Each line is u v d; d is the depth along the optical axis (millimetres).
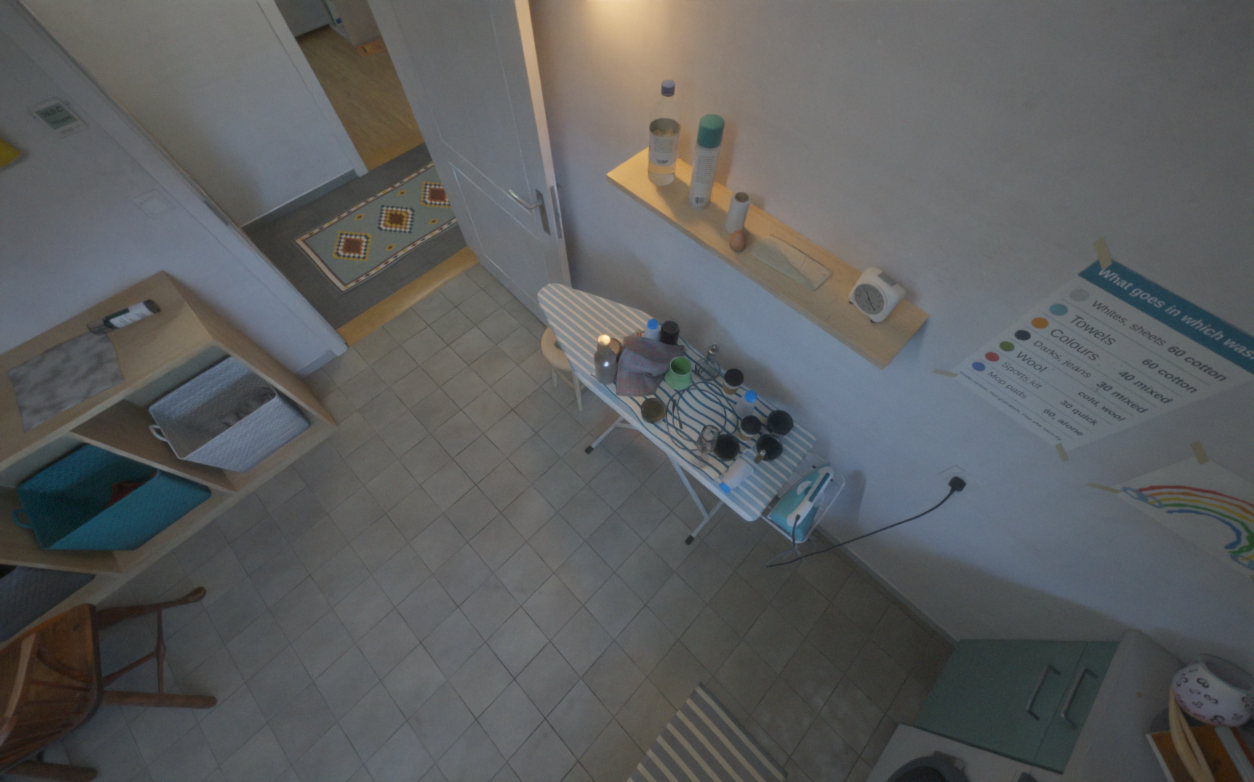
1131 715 1167
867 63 861
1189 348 792
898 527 1767
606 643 2030
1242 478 860
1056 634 1516
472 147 1955
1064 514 1193
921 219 973
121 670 1796
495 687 1951
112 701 1603
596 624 2064
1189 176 668
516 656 2004
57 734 1480
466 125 1864
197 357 2129
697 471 1478
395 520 2262
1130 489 1024
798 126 1033
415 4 1568
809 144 1041
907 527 1725
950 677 1833
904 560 1888
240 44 2514
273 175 3007
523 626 2057
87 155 1497
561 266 2050
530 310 2827
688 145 1293
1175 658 1225
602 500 2318
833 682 1973
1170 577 1095
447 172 2381
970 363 1104
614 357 1511
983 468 1285
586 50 1335
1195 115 628
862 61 865
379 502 2301
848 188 1043
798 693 1953
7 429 1516
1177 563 1060
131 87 2330
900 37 801
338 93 3849
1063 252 834
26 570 1786
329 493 2319
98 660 1598
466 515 2277
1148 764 1121
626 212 1707
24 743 1385
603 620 2072
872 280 1019
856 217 1074
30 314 1638
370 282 2938
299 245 3065
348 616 2068
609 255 1999
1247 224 658
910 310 1103
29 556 1760
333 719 1894
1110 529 1126
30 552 1776
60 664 1467
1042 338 952
